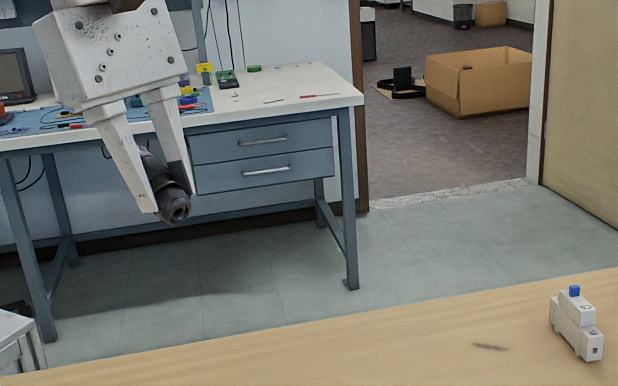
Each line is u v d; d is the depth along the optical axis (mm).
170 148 554
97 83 486
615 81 2602
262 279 2604
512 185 3297
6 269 2873
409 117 4599
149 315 2420
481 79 4375
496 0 8184
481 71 4358
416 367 680
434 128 4308
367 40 6744
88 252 2936
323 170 2274
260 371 695
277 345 736
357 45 2824
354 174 3057
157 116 549
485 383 648
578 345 669
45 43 487
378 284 2495
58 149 2055
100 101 501
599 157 2780
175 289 2586
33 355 1173
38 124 2103
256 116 2090
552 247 2657
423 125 4391
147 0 524
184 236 2999
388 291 2441
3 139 1972
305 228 3019
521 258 2593
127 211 2907
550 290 797
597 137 2772
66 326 2395
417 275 2534
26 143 1981
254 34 2728
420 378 663
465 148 3884
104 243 2935
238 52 2743
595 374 647
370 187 3427
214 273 2683
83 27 481
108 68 494
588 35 2722
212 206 2977
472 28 8052
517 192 3209
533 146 3259
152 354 739
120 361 732
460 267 2565
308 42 2785
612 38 2579
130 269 2777
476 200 3159
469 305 780
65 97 497
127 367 720
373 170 3662
